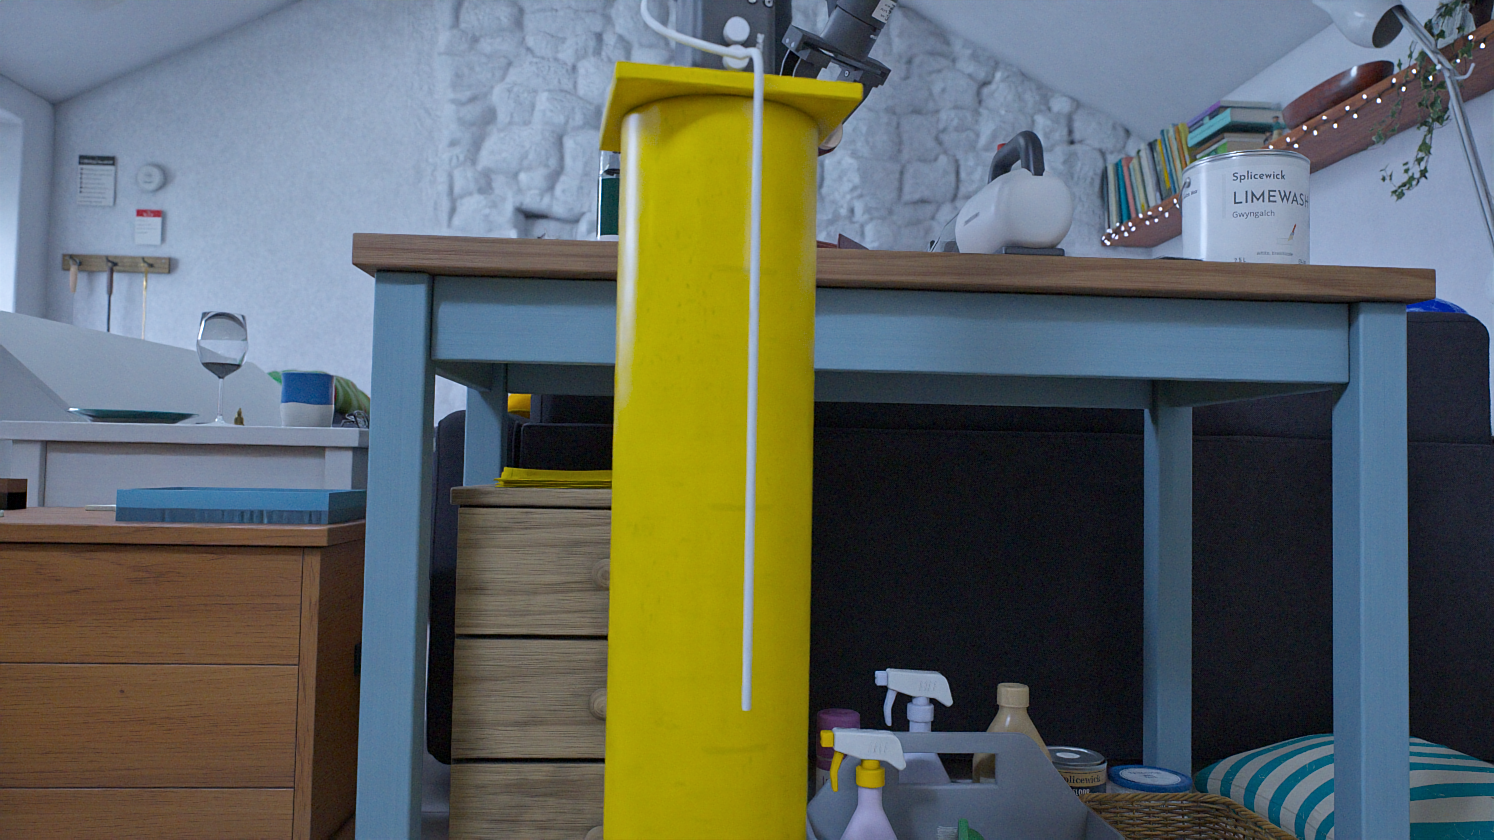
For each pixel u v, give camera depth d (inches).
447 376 53.75
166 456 68.67
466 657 47.17
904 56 187.52
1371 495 46.96
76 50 168.66
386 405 44.30
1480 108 111.65
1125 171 179.26
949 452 72.35
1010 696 54.45
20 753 48.52
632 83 27.91
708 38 29.29
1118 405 67.48
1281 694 73.06
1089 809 52.65
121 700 48.91
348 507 55.33
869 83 48.66
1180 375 47.30
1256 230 52.03
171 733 49.00
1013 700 54.39
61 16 159.36
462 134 183.29
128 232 180.16
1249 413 74.93
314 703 49.49
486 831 46.92
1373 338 47.27
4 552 48.84
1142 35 160.78
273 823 49.13
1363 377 47.17
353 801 55.79
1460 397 76.26
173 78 181.63
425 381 44.66
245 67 182.63
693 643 27.96
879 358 46.44
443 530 69.95
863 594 71.34
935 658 71.57
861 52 46.70
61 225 179.34
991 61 188.53
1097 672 72.22
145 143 180.79
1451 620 74.19
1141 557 72.71
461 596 47.27
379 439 44.23
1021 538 72.21
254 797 49.12
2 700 48.57
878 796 49.05
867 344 46.43
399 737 43.78
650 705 28.24
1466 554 74.42
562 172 184.53
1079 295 47.19
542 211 184.80
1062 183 46.66
